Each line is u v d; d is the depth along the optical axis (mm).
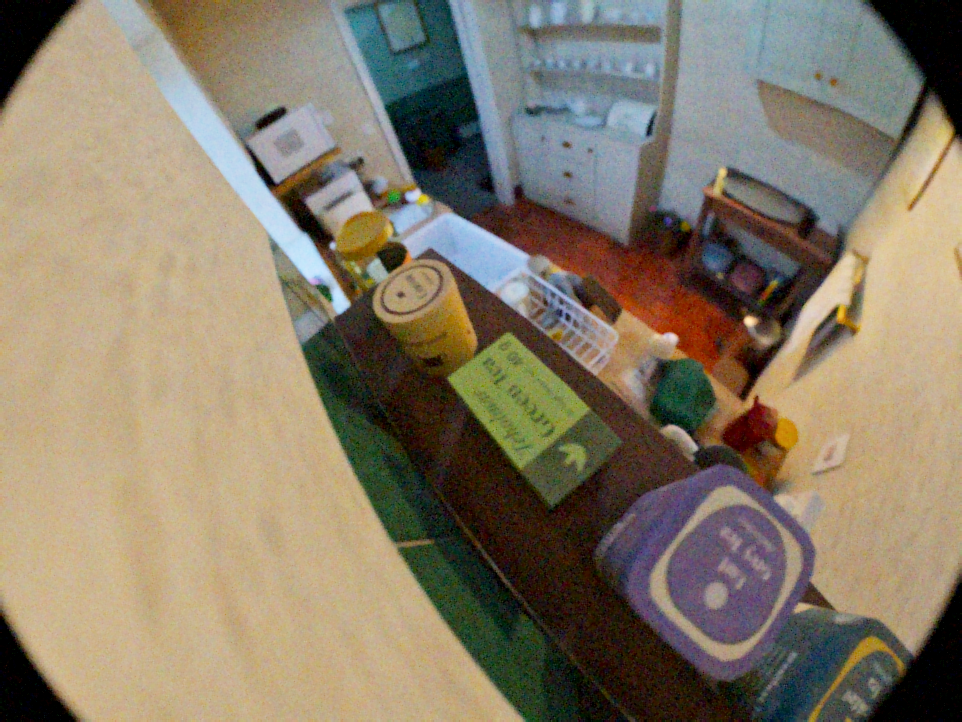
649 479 234
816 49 416
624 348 782
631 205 1829
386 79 2948
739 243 1632
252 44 871
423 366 325
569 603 198
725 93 1034
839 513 239
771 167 1108
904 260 311
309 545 77
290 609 52
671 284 1903
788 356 969
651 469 238
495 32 1511
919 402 173
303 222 1652
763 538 97
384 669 57
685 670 139
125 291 60
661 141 1530
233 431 81
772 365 1143
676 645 86
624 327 814
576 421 207
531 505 250
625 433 261
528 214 2653
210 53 773
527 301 828
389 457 229
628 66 1262
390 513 151
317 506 97
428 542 171
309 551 75
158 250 87
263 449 91
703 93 1139
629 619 178
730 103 1054
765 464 520
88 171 52
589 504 238
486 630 123
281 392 135
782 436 459
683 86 1202
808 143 832
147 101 127
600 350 774
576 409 211
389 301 271
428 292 264
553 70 1635
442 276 271
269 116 1006
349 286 1224
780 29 474
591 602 194
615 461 251
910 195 296
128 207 74
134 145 91
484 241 1214
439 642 87
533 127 1991
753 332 1199
